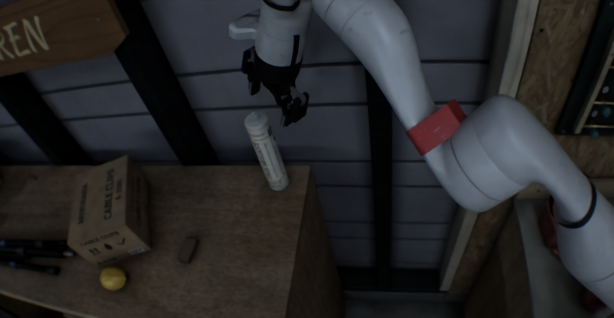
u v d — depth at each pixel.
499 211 1.004
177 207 0.930
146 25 0.766
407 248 1.448
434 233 1.334
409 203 1.203
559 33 0.566
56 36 0.684
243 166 0.980
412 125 0.374
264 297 0.747
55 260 0.881
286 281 0.762
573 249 0.354
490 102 0.327
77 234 0.770
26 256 0.865
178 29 0.789
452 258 1.260
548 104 0.690
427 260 1.513
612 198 0.860
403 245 1.432
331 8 0.374
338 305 1.479
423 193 1.151
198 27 0.781
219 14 0.750
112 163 0.896
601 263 0.340
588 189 0.330
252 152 1.100
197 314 0.742
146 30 0.767
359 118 0.939
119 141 1.143
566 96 0.666
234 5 0.730
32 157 1.304
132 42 0.723
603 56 0.557
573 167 0.329
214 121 1.015
